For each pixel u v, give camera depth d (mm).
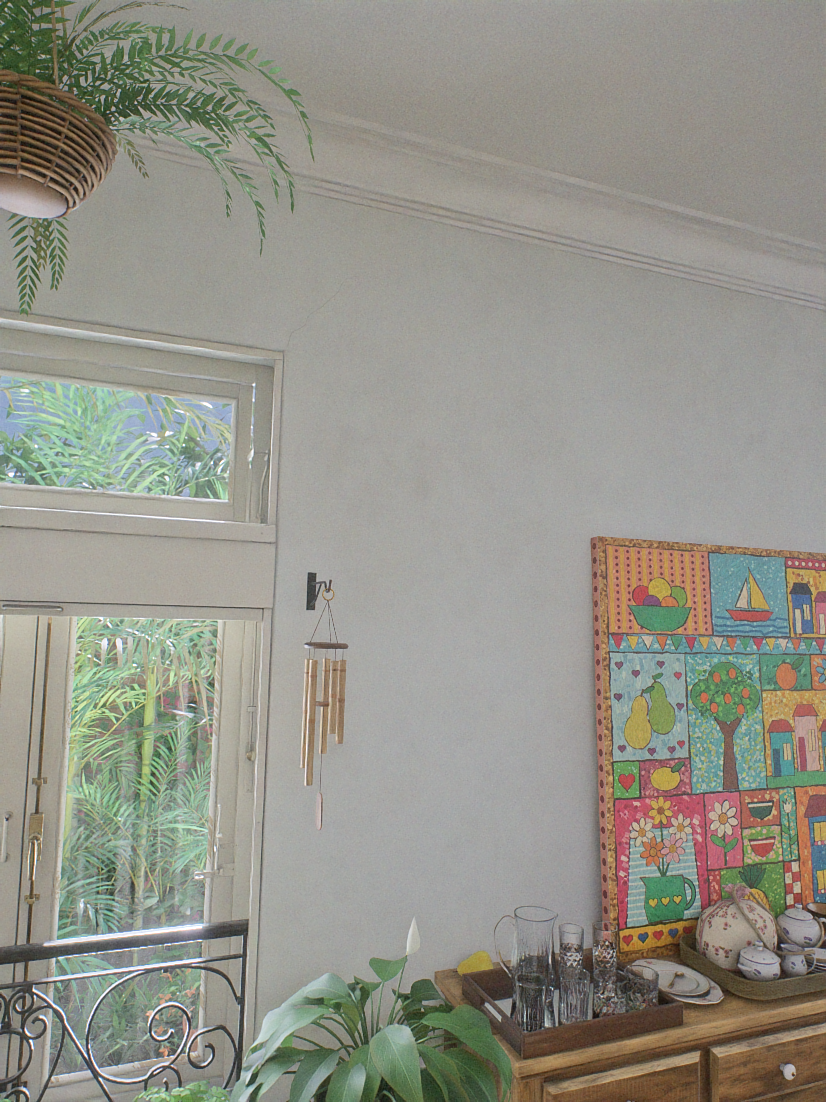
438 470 2180
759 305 2667
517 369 2297
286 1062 1453
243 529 1952
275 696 1971
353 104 1937
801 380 2715
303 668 2002
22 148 1181
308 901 1966
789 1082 1924
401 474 2138
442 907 2096
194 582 1909
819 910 2359
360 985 1720
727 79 1811
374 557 2093
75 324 1858
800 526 2666
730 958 2084
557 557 2303
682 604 2396
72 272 1862
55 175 1219
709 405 2555
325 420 2069
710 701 2385
